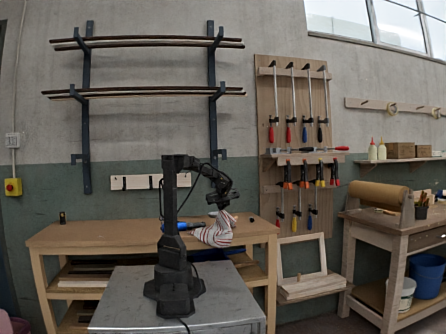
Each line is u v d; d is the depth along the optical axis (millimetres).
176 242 890
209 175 1102
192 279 906
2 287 1611
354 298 1909
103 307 765
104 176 1603
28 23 1465
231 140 1766
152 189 1604
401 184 2081
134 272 1055
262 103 1787
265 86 1791
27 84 1483
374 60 2009
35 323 1492
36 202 1510
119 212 1625
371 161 1781
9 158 1466
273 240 1365
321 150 1884
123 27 1607
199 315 747
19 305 1470
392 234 1452
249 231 1330
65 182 1551
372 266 2033
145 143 1654
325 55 1907
